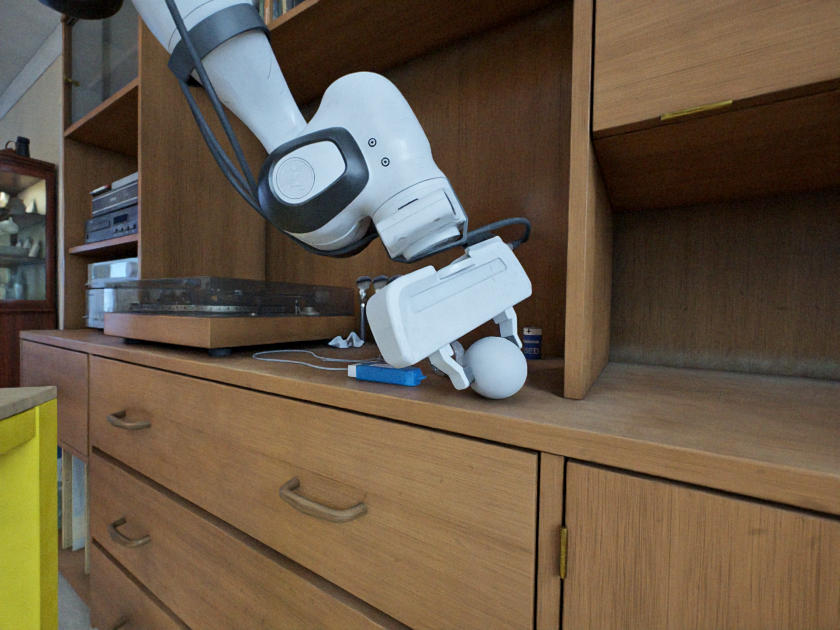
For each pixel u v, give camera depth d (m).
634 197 0.566
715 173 0.463
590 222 0.393
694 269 0.602
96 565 0.817
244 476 0.515
